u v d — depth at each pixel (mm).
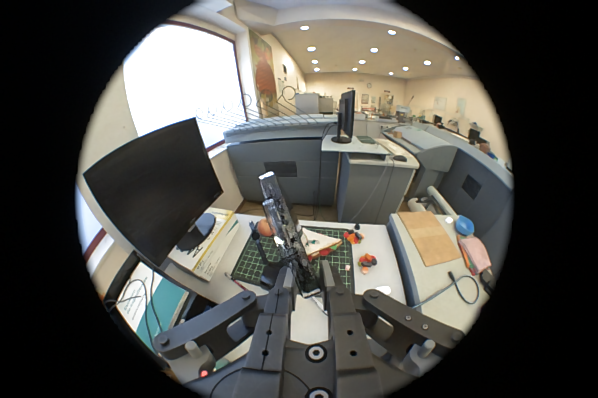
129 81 443
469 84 1677
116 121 225
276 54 2655
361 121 2956
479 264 234
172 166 350
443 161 1193
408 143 1623
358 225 565
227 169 1655
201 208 483
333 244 474
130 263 285
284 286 77
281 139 1427
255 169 1655
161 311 208
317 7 1135
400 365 75
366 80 6554
